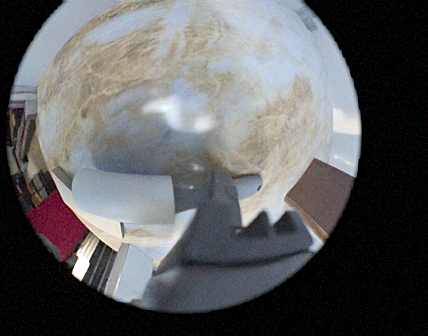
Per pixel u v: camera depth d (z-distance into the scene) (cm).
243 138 12.0
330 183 5.8
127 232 15.0
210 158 12.3
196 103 11.2
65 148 11.5
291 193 13.7
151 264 16.0
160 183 8.9
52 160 11.8
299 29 7.5
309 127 12.3
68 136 11.2
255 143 12.2
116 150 11.8
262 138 12.1
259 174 13.1
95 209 6.2
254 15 8.4
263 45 9.7
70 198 11.1
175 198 9.0
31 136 78.0
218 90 11.0
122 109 11.0
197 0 8.1
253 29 9.2
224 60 10.4
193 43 9.9
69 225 49.0
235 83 10.9
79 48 8.5
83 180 6.9
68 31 5.7
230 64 10.4
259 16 8.3
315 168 11.7
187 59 10.3
